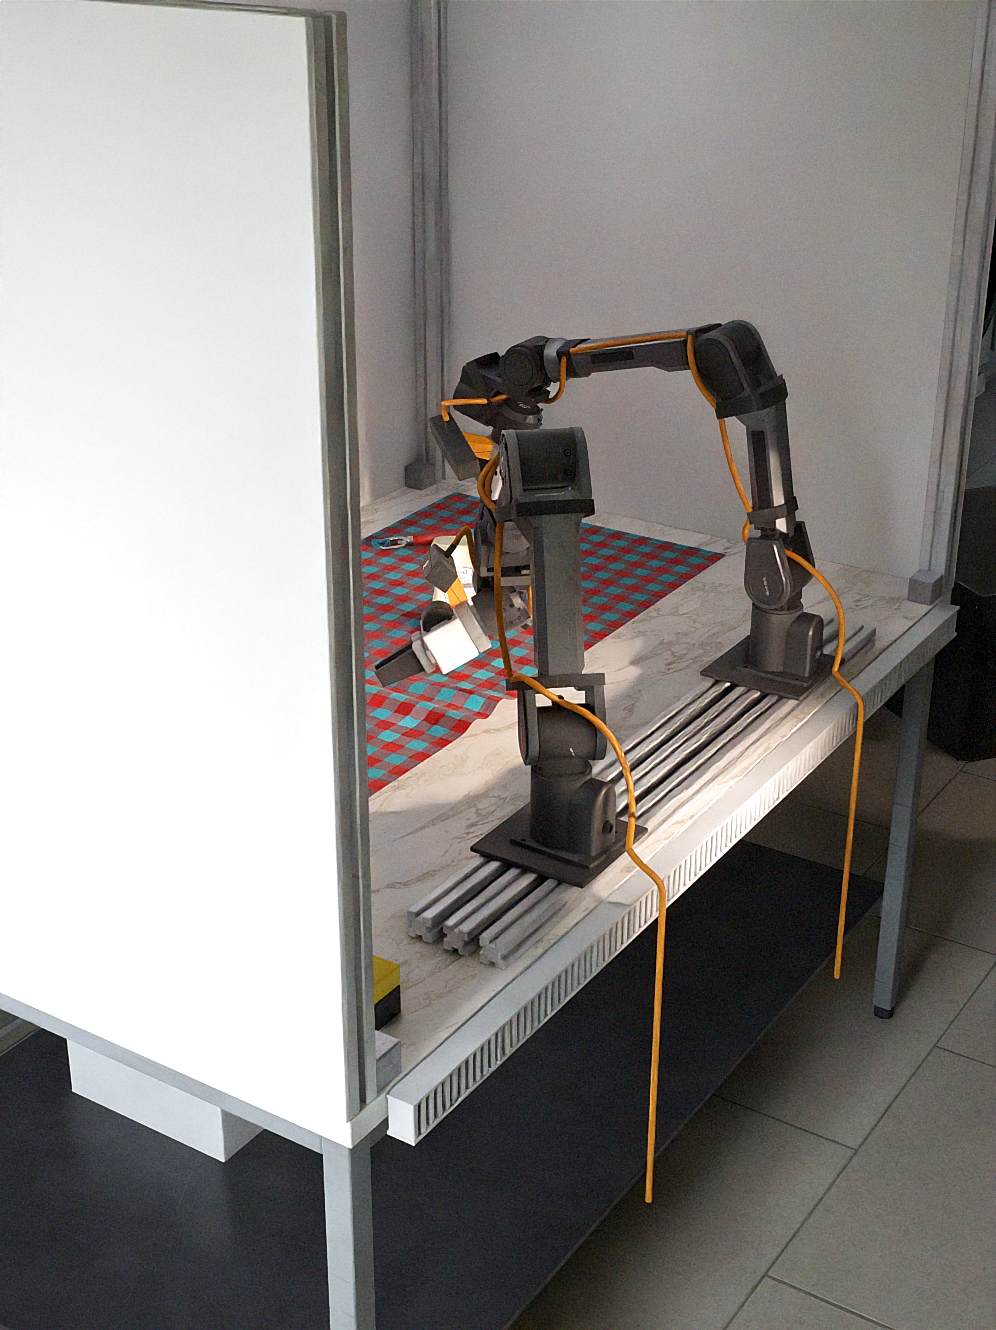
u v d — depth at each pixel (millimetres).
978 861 3455
